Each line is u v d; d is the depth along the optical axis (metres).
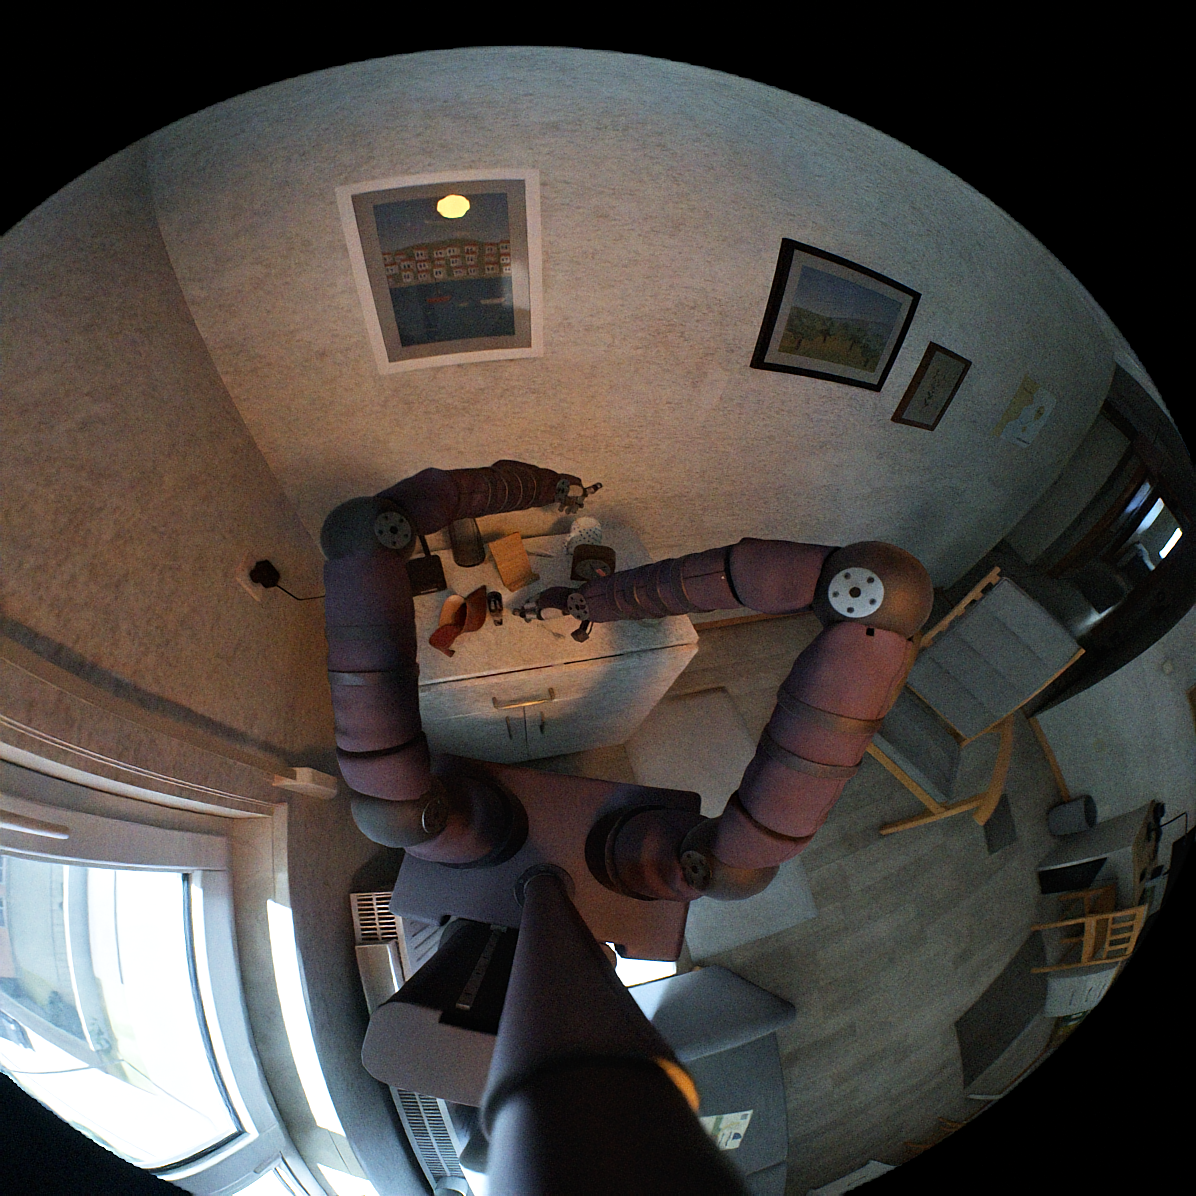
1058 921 0.585
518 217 0.391
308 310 0.499
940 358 0.589
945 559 1.700
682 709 1.705
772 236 0.398
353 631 0.354
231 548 0.635
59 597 0.275
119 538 0.366
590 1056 0.056
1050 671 0.806
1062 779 1.137
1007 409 0.699
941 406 0.753
